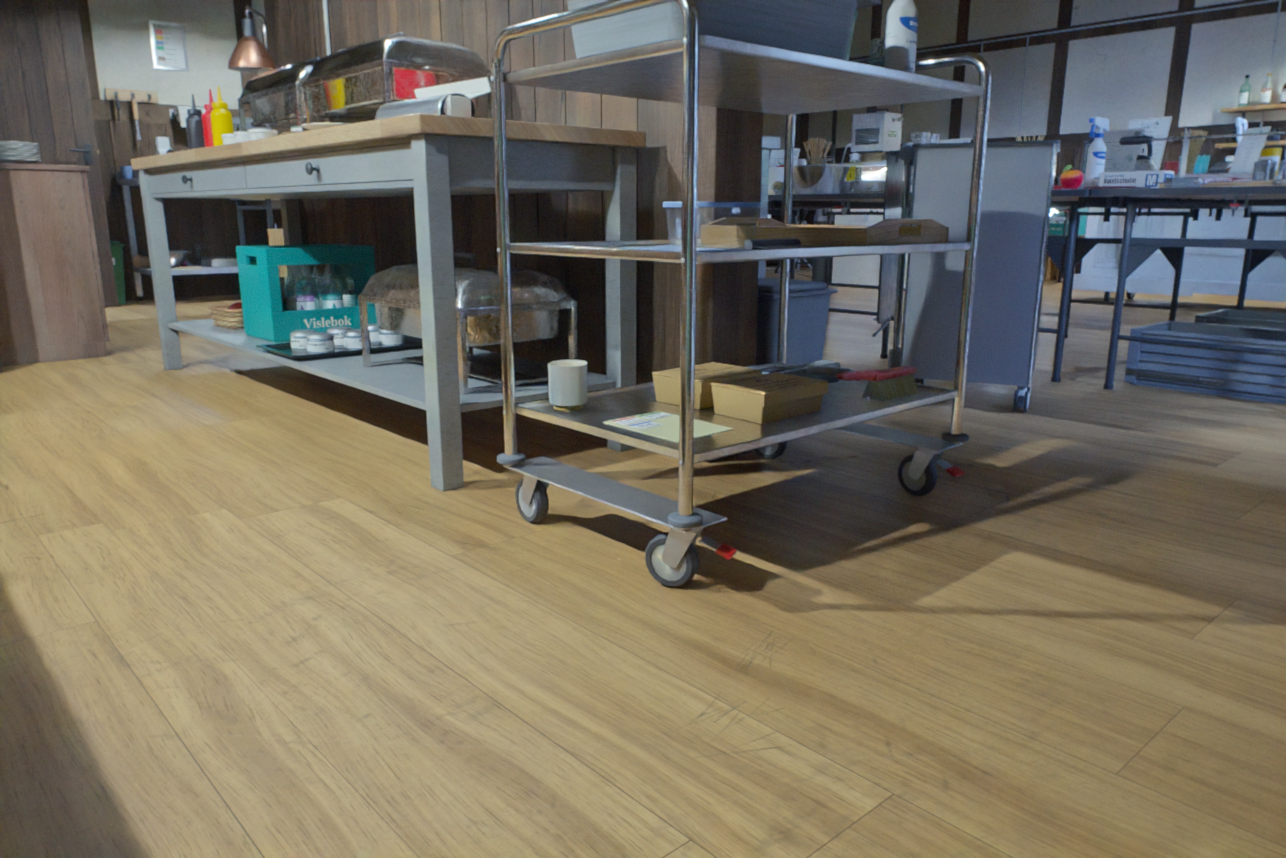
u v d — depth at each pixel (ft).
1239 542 6.068
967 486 7.302
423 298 6.871
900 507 6.777
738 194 7.591
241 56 11.883
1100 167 11.423
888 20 6.168
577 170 7.525
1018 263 9.701
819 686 4.211
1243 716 3.966
